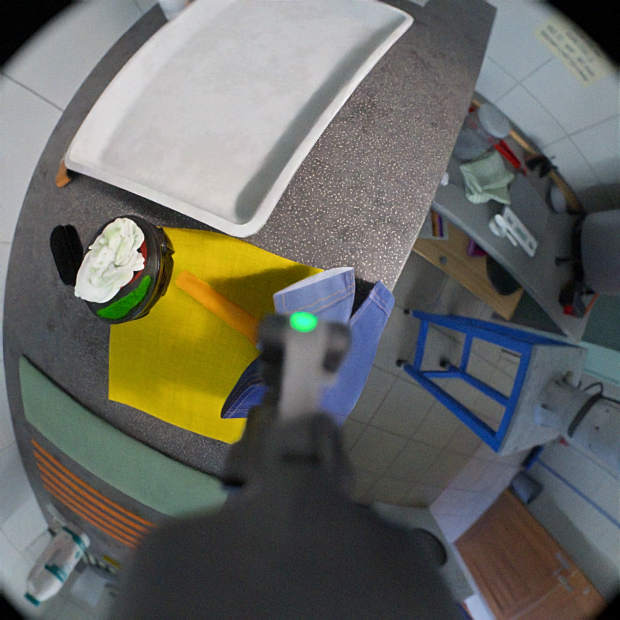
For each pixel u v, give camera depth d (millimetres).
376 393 1257
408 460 1377
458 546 1622
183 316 240
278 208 224
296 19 156
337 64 182
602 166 303
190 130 194
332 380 73
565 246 541
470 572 1286
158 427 267
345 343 63
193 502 287
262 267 234
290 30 163
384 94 197
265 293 240
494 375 1290
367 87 194
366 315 235
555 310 586
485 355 1255
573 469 1124
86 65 127
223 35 158
